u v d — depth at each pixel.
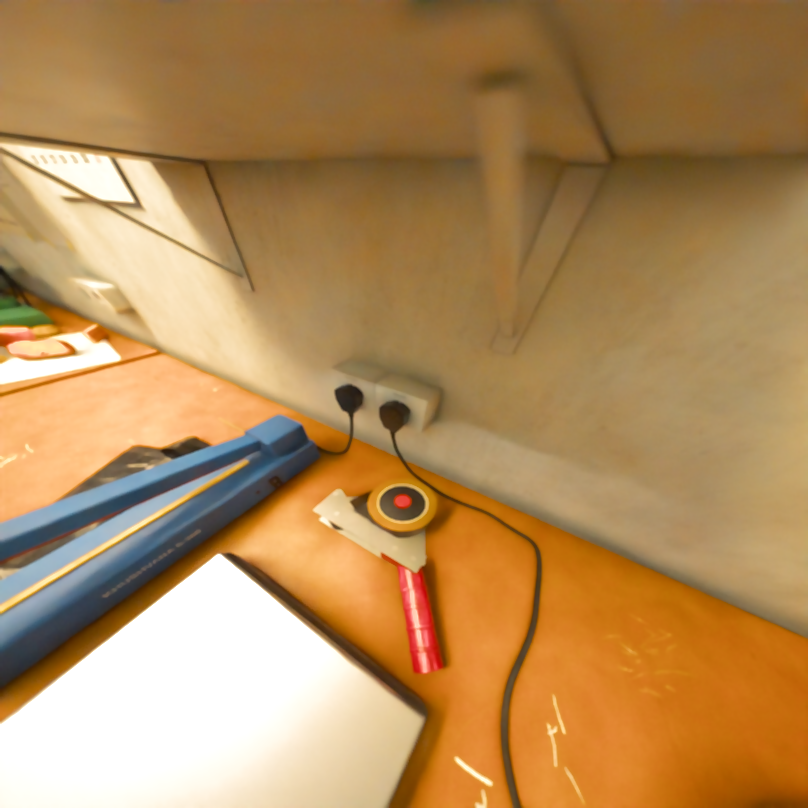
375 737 0.220
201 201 0.344
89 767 0.201
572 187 0.173
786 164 0.134
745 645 0.325
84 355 0.802
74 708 0.224
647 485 0.310
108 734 0.214
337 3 0.052
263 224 0.321
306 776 0.203
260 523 0.416
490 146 0.079
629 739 0.261
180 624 0.271
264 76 0.084
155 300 0.631
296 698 0.235
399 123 0.122
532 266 0.214
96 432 0.553
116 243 0.532
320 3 0.052
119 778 0.198
